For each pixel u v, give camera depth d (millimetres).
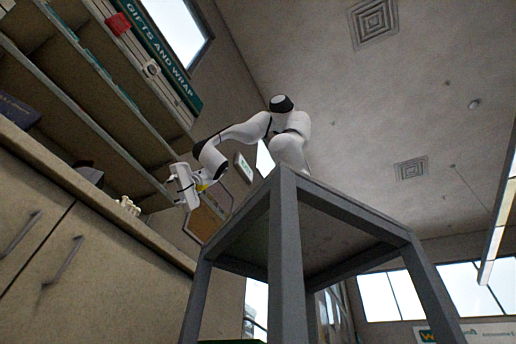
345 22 3432
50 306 461
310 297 821
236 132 1129
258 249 724
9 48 708
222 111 2580
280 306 302
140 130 1164
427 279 513
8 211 446
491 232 4139
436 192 5586
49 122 888
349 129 4622
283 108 1073
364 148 4897
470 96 4011
